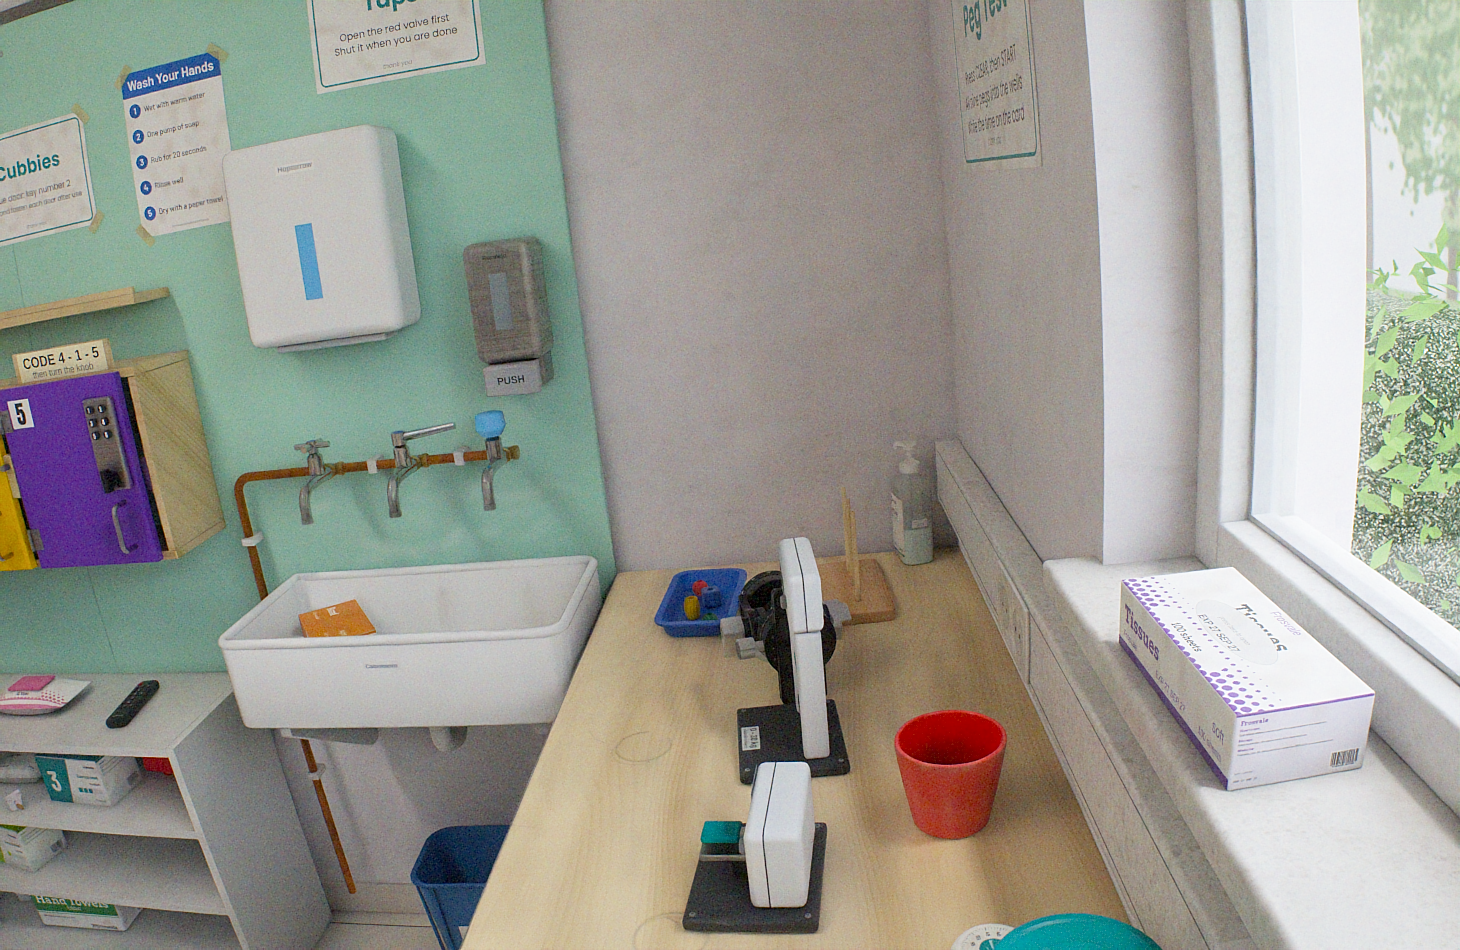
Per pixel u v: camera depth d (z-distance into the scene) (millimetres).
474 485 1673
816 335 1601
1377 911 394
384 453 1666
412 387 1631
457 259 1569
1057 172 866
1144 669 643
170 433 1568
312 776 1817
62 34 1488
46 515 1535
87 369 1482
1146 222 761
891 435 1640
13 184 1565
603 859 936
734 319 1602
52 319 1633
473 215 1548
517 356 1514
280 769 1853
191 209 1565
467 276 1484
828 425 1641
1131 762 681
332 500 1696
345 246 1457
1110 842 709
